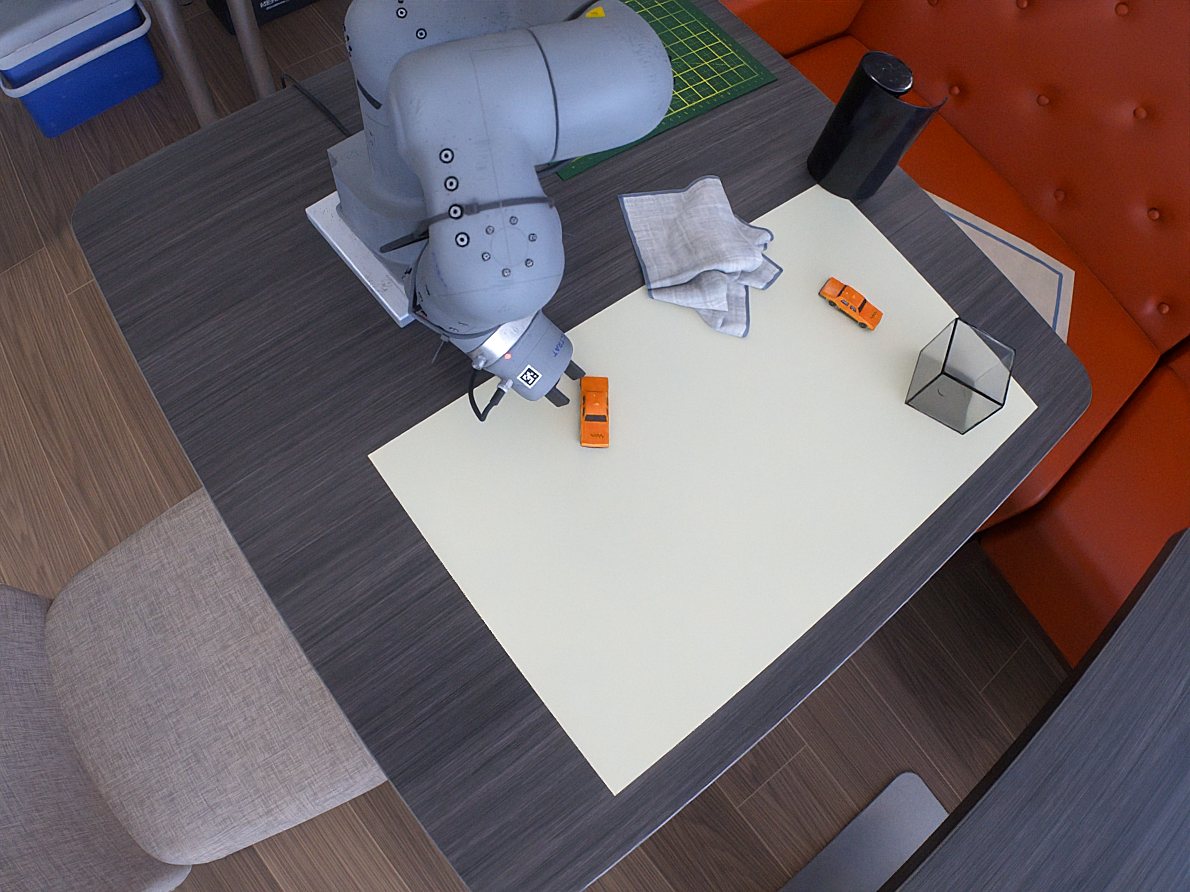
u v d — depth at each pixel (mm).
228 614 871
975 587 1524
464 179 379
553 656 639
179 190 760
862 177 834
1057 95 1218
